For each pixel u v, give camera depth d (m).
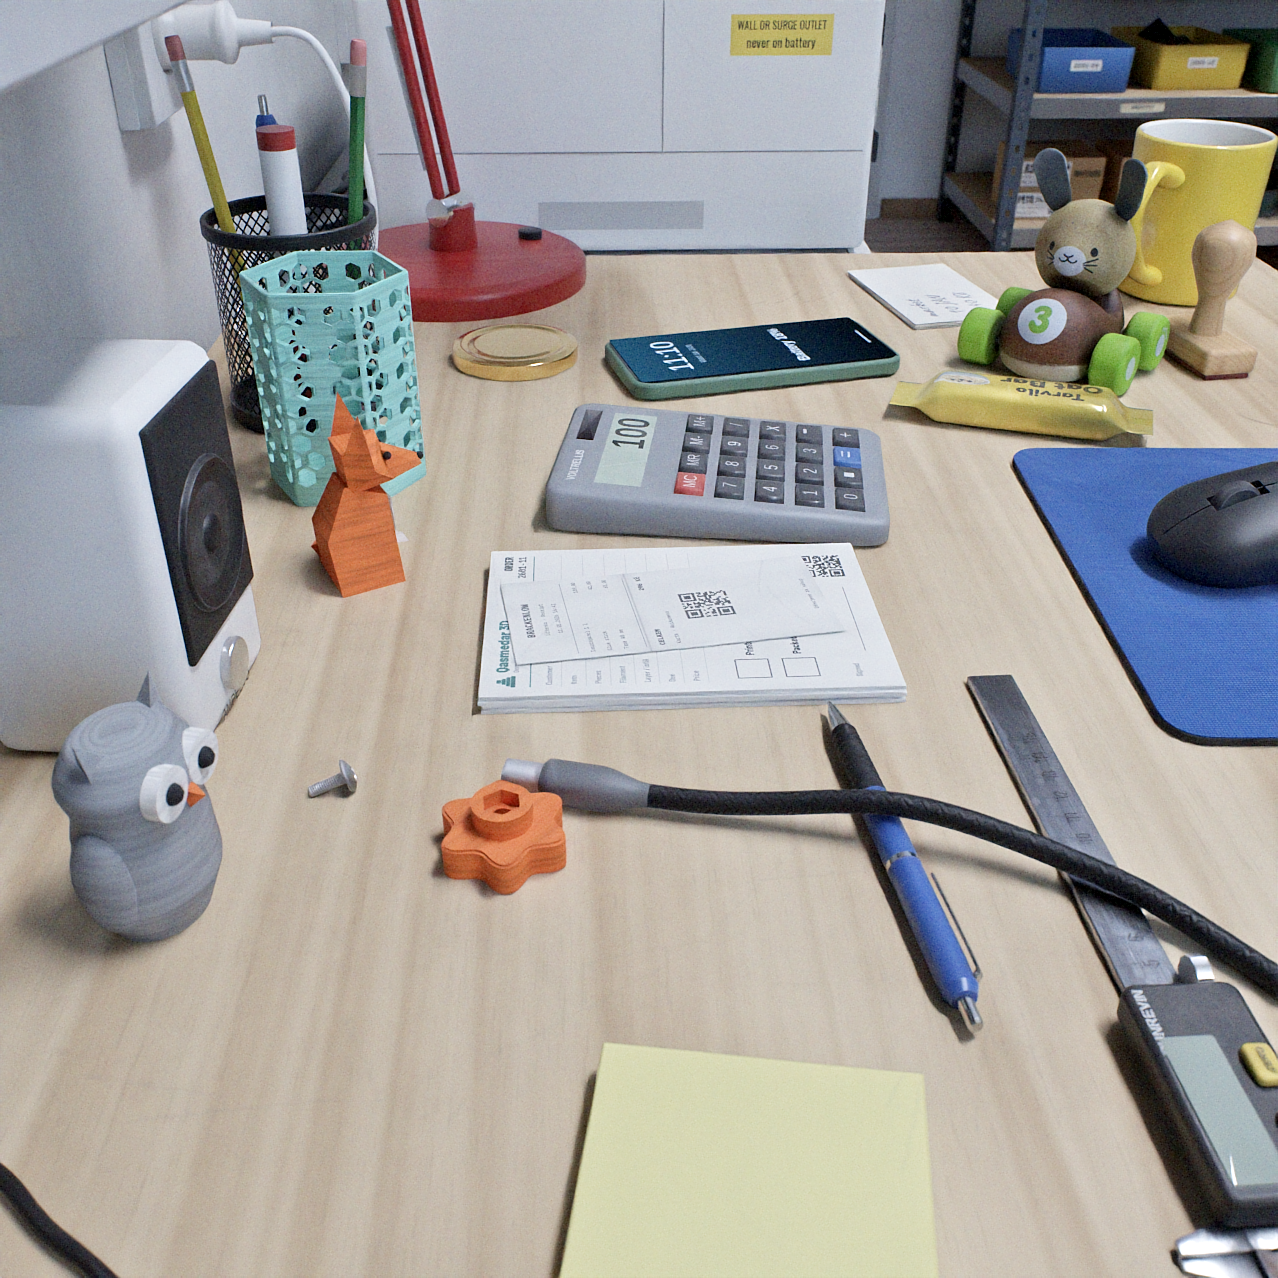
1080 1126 0.308
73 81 0.623
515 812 0.377
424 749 0.432
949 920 0.366
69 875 0.381
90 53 0.645
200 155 0.614
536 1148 0.303
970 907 0.370
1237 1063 0.308
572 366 0.727
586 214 0.955
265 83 0.991
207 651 0.423
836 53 0.903
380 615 0.503
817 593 0.502
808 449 0.593
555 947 0.357
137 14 0.269
